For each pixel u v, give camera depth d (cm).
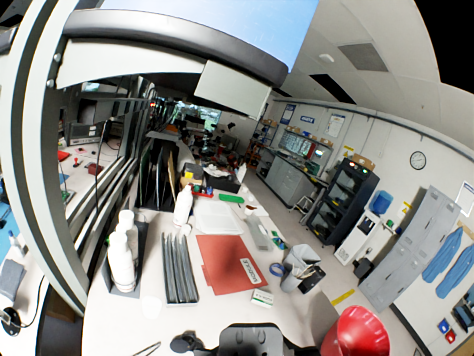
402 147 180.1
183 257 54.6
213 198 104.9
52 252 17.0
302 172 320.0
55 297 34.2
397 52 71.2
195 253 59.6
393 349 63.1
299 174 330.7
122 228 35.3
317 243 259.5
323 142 325.7
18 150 9.3
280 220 291.3
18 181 10.3
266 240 84.4
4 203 18.5
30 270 16.2
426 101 93.4
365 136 251.3
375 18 53.0
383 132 215.0
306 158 348.7
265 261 69.2
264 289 54.3
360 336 31.6
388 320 110.8
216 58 14.9
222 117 552.2
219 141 198.8
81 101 16.9
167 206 77.7
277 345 7.8
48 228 15.2
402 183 177.5
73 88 13.6
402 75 94.7
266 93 18.9
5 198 18.6
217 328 35.1
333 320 44.6
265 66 15.7
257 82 17.9
